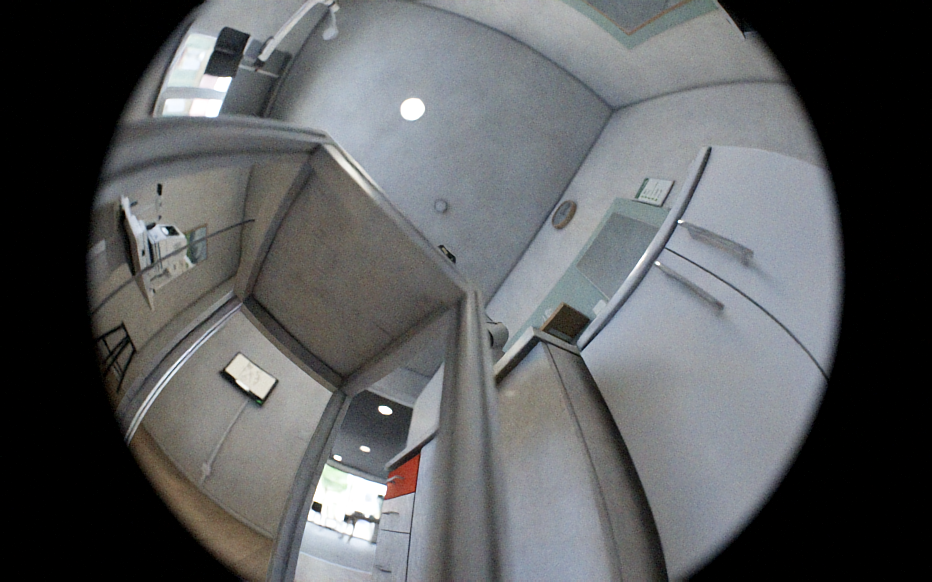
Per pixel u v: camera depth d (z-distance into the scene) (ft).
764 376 0.265
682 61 1.556
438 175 6.043
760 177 0.418
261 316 1.250
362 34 3.960
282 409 4.666
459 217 6.546
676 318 0.874
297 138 0.631
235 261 6.701
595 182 4.755
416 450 2.262
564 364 1.330
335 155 0.846
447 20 3.932
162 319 2.718
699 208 0.897
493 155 5.804
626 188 3.580
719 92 1.284
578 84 4.740
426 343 1.221
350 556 2.880
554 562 0.346
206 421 2.464
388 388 7.725
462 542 0.219
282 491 2.654
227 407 3.345
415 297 1.243
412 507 1.500
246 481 2.140
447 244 6.886
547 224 6.339
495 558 0.198
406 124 5.412
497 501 0.331
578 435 0.809
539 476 0.799
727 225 0.675
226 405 3.361
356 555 3.306
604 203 4.125
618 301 1.313
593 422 0.926
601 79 3.995
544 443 0.922
